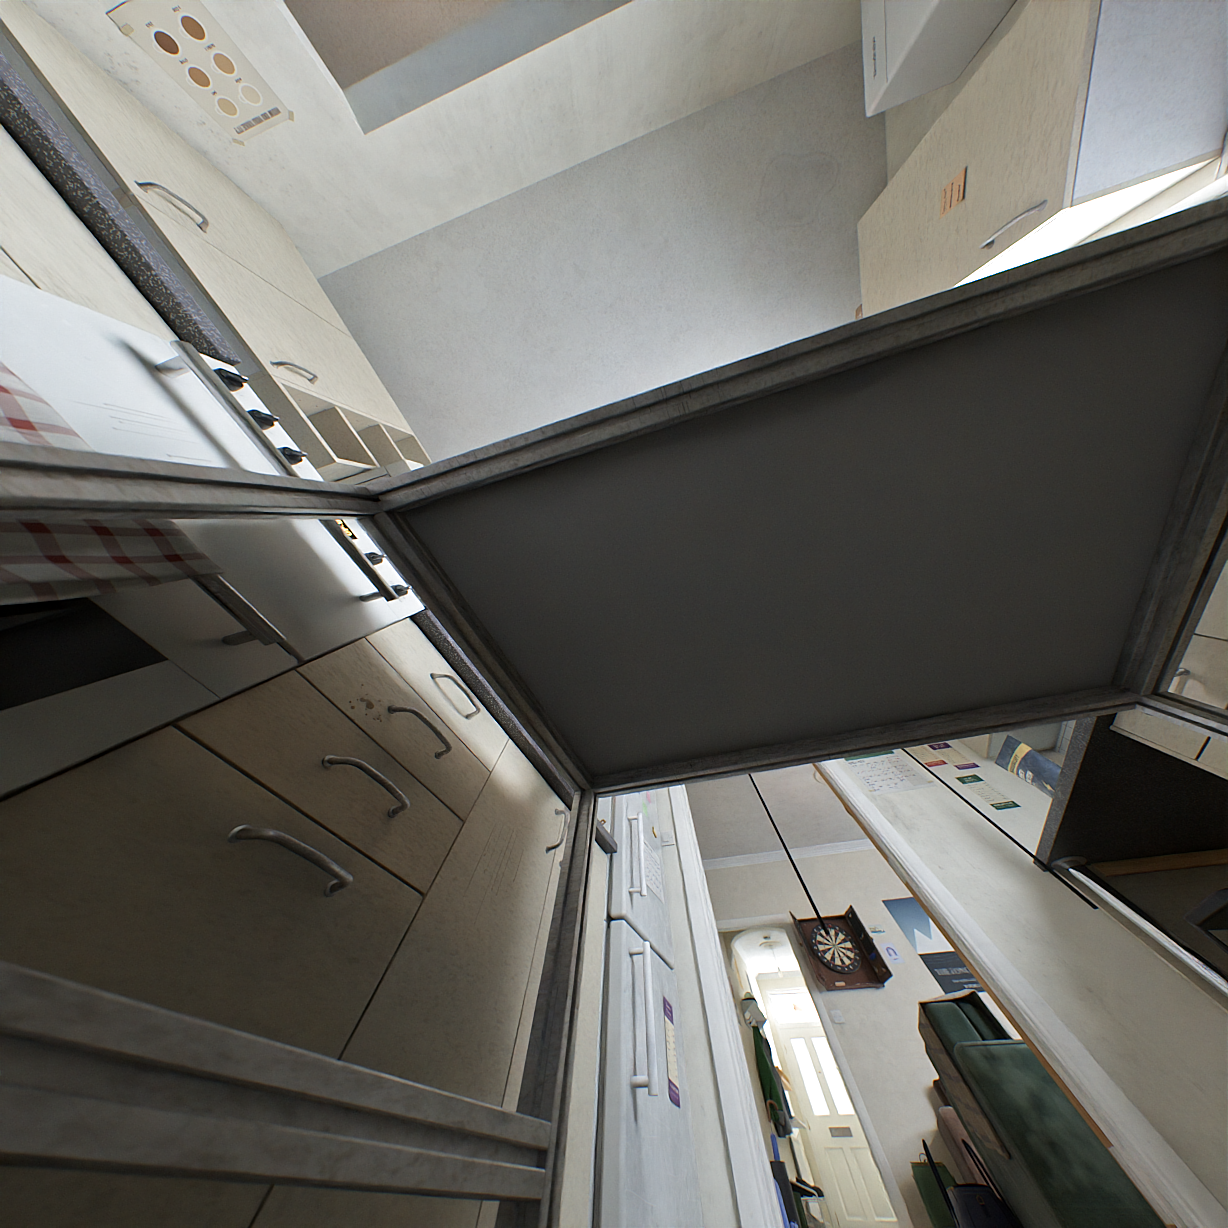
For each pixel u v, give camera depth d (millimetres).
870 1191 4577
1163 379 454
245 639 398
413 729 645
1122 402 467
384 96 1088
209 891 338
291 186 1209
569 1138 618
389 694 625
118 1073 168
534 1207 324
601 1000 873
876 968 3279
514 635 662
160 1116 168
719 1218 827
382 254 1534
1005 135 839
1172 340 435
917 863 1396
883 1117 2612
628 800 1518
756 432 489
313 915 405
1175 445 492
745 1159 883
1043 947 1100
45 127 428
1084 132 744
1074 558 576
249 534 474
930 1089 2671
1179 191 823
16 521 251
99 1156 152
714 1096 996
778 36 1172
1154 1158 756
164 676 345
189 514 303
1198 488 505
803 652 675
